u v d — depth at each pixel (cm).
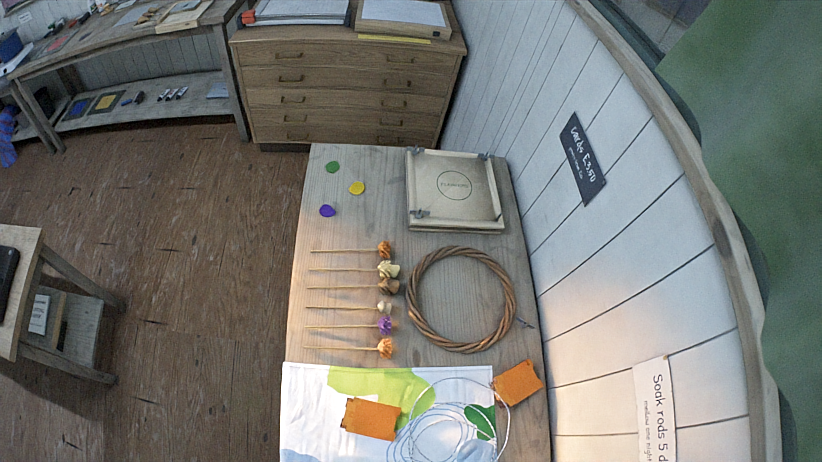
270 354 141.0
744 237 28.0
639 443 38.7
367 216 86.9
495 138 115.6
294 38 127.7
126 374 120.8
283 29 131.0
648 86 40.5
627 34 48.5
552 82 76.1
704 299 33.1
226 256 160.4
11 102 163.5
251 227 170.2
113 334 128.5
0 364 92.7
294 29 131.5
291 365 66.6
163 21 115.3
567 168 71.6
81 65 168.2
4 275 58.1
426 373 69.7
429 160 92.9
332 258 80.2
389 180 93.3
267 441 121.3
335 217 85.6
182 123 200.5
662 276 42.2
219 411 123.7
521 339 75.8
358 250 80.5
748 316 22.9
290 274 161.0
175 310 142.3
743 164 21.0
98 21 122.7
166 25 113.7
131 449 102.6
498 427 65.0
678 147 35.8
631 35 47.5
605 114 56.7
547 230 80.3
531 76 87.1
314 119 171.7
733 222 29.1
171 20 115.6
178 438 112.7
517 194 98.1
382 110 168.8
